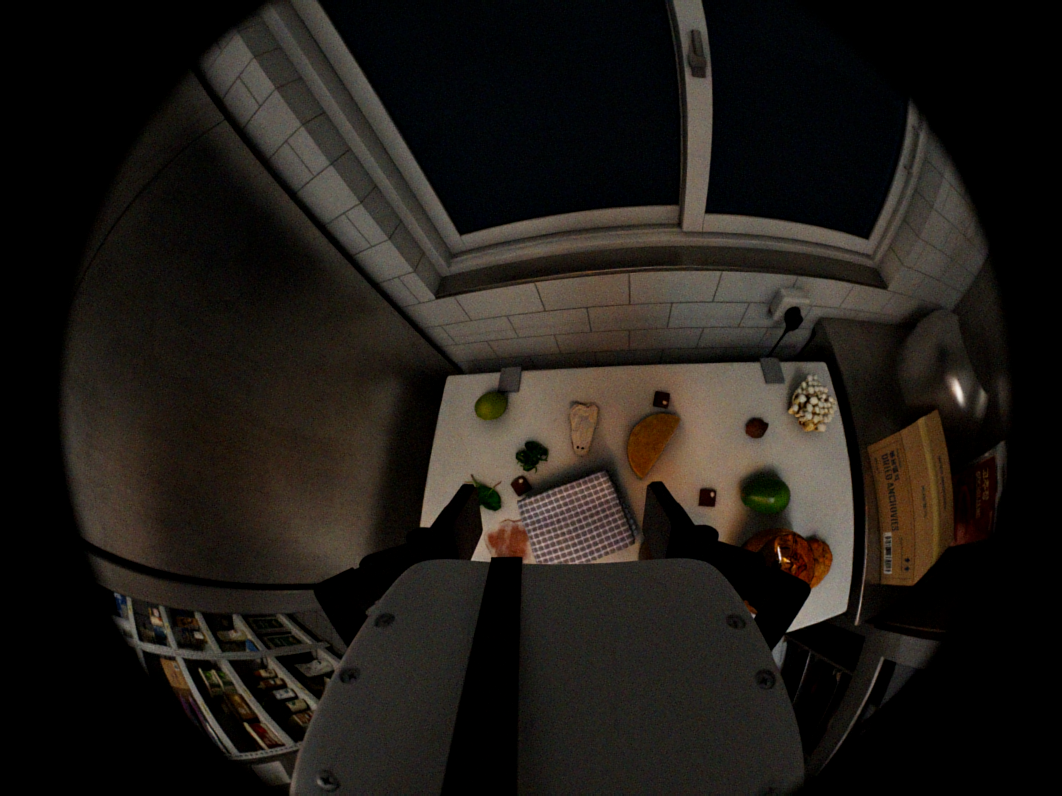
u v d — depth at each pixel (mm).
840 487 353
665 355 795
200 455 207
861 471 346
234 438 268
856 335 445
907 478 211
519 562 75
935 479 157
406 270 560
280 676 633
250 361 300
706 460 477
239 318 274
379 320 591
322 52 138
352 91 244
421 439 737
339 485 465
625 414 560
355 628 55
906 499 203
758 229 431
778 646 584
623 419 557
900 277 267
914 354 288
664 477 489
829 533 328
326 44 124
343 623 56
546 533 442
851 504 327
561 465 553
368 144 338
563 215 538
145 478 108
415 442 711
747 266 450
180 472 169
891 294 324
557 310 665
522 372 666
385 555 90
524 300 641
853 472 374
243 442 283
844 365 437
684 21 112
